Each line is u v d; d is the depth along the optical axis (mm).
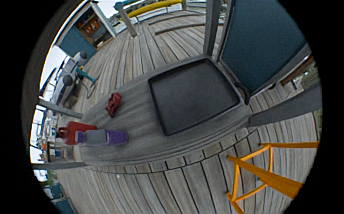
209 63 361
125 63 1016
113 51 1399
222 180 381
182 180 445
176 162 500
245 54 291
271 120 138
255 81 308
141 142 324
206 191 376
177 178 457
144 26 1679
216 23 207
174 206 362
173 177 464
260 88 273
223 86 326
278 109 105
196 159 481
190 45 850
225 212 232
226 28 278
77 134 129
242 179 333
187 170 467
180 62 422
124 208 369
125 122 370
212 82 343
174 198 399
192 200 365
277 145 199
